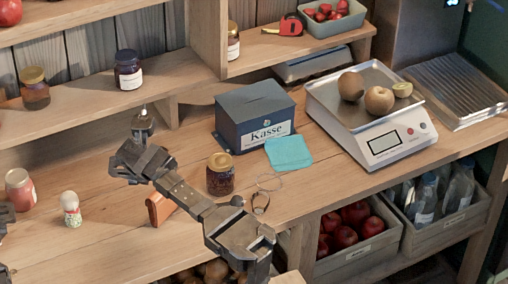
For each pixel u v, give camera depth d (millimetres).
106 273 1707
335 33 2193
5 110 1908
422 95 2235
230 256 1326
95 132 2083
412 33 2250
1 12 1606
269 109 1989
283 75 2227
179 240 1791
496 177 2357
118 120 2124
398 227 2258
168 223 1831
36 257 1734
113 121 2120
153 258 1746
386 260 2345
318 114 2091
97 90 1977
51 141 2050
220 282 2217
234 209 1399
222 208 1398
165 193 1435
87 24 1949
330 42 2174
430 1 2203
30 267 1710
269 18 2254
